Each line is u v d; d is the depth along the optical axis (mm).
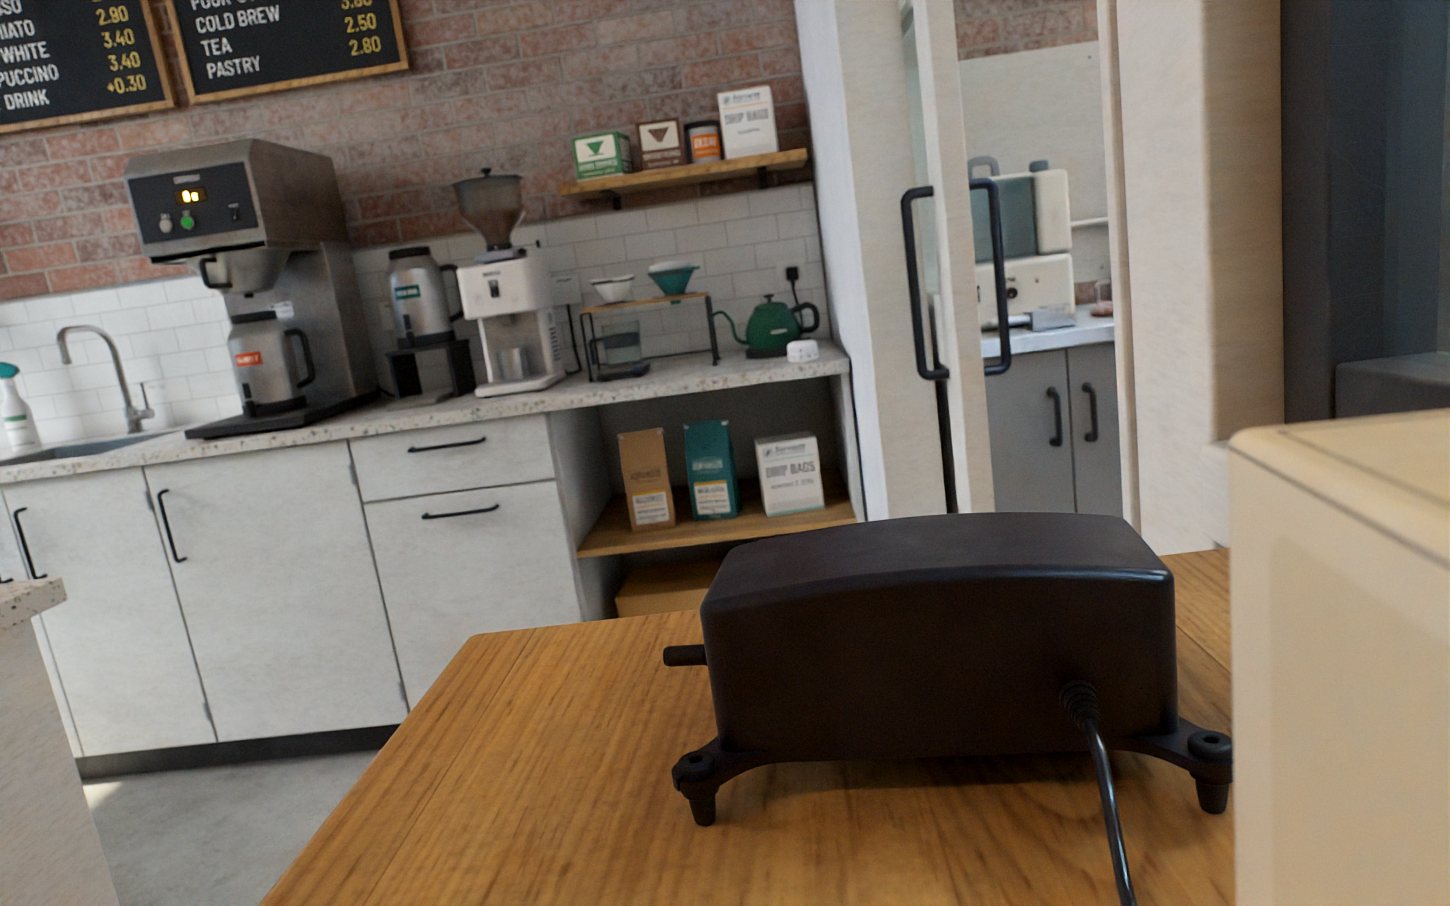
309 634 2343
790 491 2344
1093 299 2663
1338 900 78
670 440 2798
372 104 2636
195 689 2391
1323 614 75
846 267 1953
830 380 2658
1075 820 192
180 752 2511
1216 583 301
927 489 1670
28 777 1007
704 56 2570
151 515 2293
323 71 2603
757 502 2511
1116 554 198
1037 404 2146
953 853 187
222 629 2351
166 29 2617
